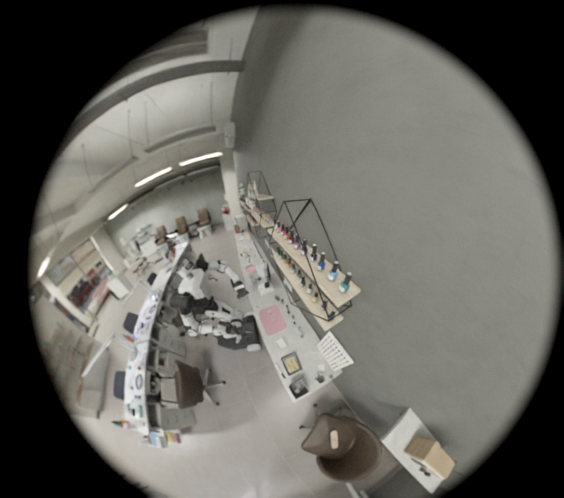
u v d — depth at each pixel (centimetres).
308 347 87.8
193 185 410.5
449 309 12.6
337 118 16.8
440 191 9.4
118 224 203.9
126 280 182.5
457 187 6.1
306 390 61.4
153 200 310.7
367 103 8.4
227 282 249.3
